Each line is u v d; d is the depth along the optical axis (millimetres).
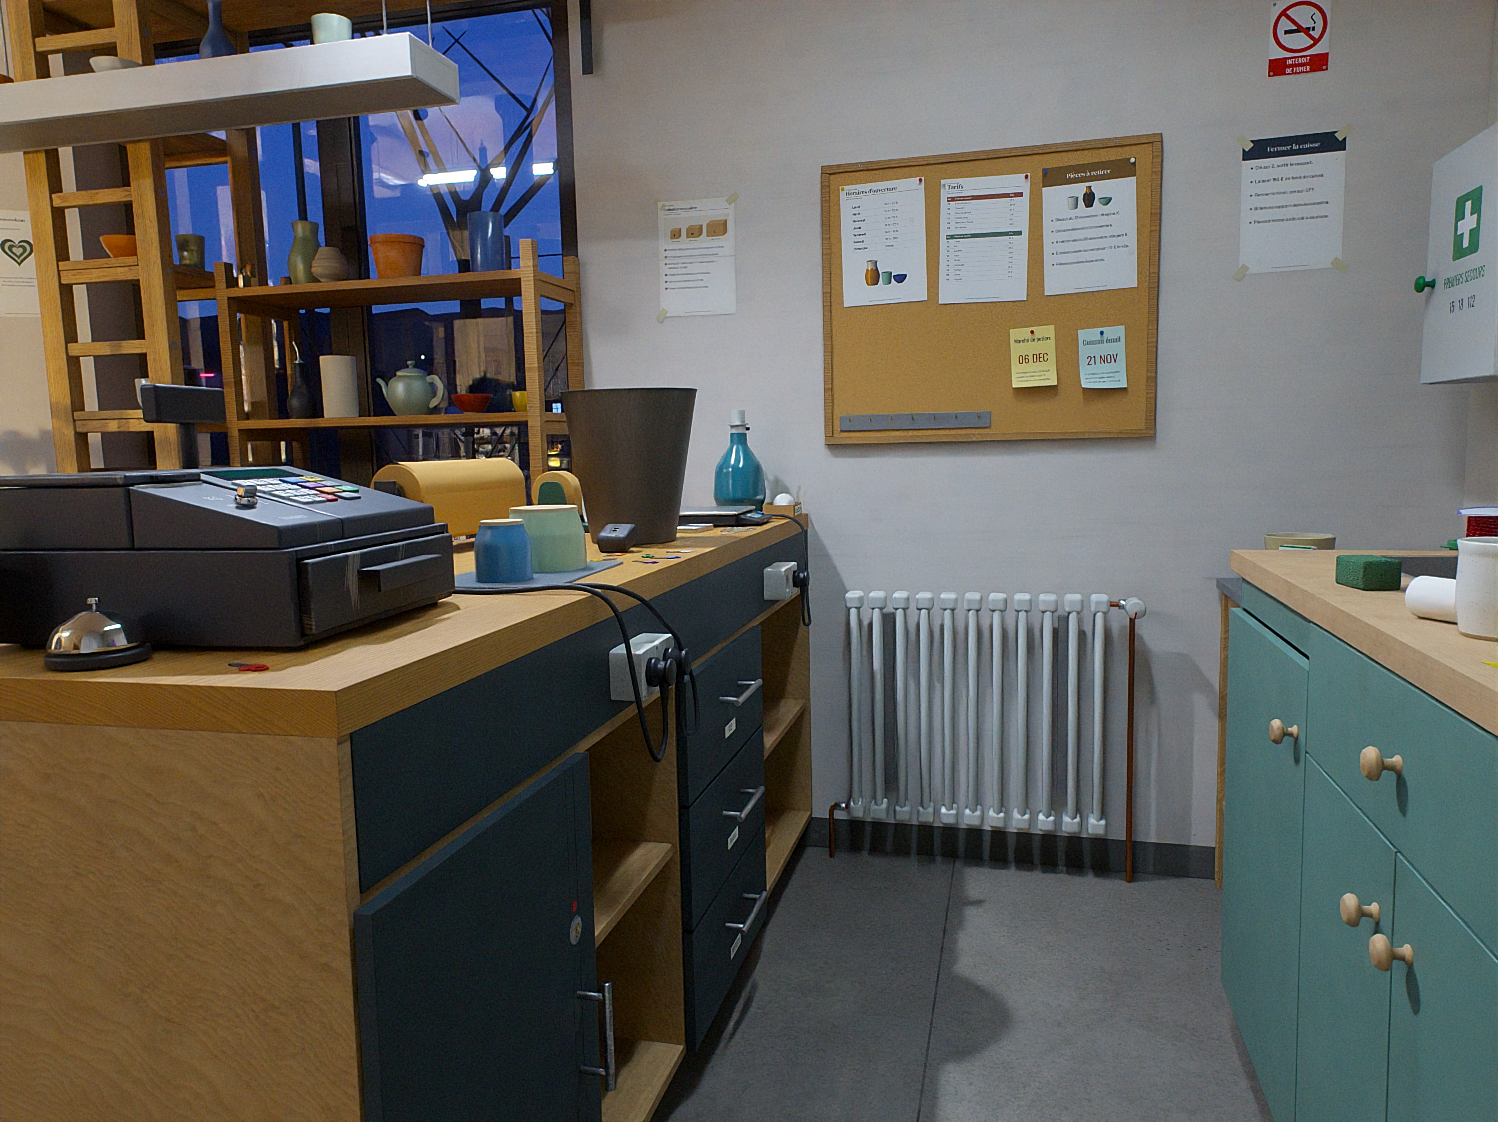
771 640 2811
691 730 1551
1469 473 2343
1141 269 2478
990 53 2522
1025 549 2633
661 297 2800
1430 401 2370
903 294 2623
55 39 2698
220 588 1010
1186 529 2531
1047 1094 1778
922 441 2648
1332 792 1267
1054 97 2497
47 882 947
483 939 1046
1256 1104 1745
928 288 2607
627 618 1479
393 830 926
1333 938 1265
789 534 2536
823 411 2724
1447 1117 939
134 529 1030
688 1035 1753
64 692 917
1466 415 2356
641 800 1722
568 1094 1249
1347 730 1211
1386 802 1085
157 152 2678
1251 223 2420
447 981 981
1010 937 2329
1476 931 878
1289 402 2443
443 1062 976
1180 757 2595
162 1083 939
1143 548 2561
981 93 2538
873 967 2210
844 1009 2051
